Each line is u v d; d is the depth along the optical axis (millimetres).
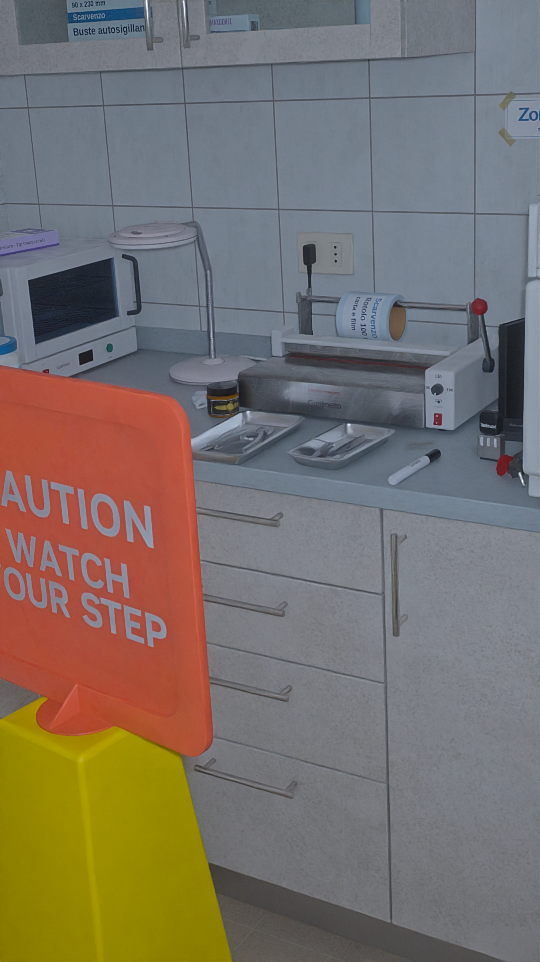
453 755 1865
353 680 1918
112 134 2514
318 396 2056
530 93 2061
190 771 2163
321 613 1909
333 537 1853
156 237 2035
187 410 2170
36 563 891
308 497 1818
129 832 892
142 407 768
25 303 2274
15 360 1998
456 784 1879
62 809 873
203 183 2440
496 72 2079
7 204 2712
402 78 2166
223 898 2305
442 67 2123
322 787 2019
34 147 2625
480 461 1830
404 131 2194
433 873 1956
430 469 1808
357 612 1874
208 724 822
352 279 2338
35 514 875
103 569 844
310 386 2058
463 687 1818
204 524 1973
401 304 2172
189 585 788
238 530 1942
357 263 2322
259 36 1957
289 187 2345
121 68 2106
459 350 2048
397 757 1921
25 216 2697
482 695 1805
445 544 1758
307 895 2200
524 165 2104
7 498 890
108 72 2472
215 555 1981
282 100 2296
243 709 2054
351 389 2019
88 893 872
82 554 854
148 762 902
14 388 844
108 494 818
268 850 2126
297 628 1942
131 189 2532
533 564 1697
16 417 856
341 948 2162
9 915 941
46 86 2560
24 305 2273
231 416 2049
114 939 888
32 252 2412
